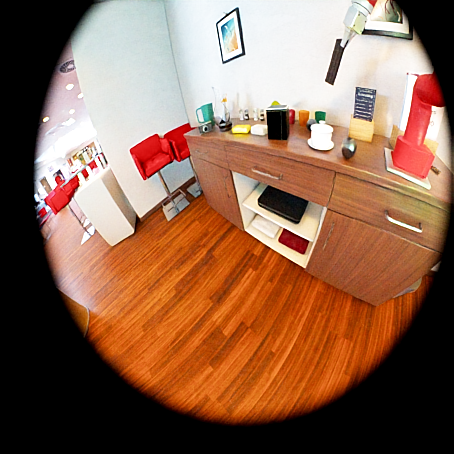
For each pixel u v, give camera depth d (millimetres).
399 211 258
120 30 778
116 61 898
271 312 707
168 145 1388
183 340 582
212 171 1069
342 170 374
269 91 885
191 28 1012
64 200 978
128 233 1399
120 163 1268
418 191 188
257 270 977
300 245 913
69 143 4472
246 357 499
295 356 451
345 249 489
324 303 650
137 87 1217
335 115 653
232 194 1006
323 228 542
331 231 472
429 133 215
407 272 253
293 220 817
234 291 869
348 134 516
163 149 1520
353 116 472
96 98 848
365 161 351
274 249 1001
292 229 773
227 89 1139
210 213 1591
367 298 468
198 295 860
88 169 1699
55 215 2424
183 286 921
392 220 261
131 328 568
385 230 315
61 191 928
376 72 382
